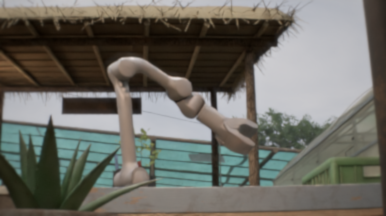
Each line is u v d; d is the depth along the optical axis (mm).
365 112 5444
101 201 395
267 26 4352
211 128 2105
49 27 4486
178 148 10172
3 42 4507
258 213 1795
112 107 6970
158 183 14216
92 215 324
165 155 10839
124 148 1912
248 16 4322
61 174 14292
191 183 13613
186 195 1792
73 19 4290
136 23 4382
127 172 1881
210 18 4301
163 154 10806
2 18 4194
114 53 5429
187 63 5945
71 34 4680
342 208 1816
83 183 371
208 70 6319
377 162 1925
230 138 2085
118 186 1915
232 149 2114
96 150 11118
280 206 1804
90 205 391
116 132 9695
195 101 2100
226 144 2112
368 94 5722
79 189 372
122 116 1932
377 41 971
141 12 4296
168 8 4358
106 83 7010
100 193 1775
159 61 5863
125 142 1914
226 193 1803
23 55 5460
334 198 1822
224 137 2102
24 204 361
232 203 1796
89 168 12772
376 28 977
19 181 349
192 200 1790
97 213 328
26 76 6310
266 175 12020
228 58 5739
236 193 1805
